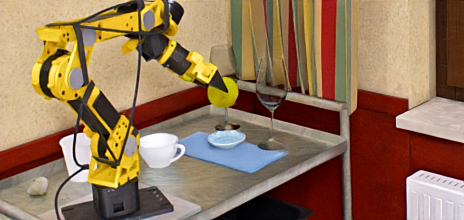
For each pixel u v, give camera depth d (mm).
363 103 2196
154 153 1886
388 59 2130
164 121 2173
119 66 2104
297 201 2468
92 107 1532
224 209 1664
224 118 2252
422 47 2131
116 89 2105
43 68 1462
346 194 2033
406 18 2067
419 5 2097
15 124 1893
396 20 2089
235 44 2246
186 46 2275
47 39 1466
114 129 1590
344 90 2017
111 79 2089
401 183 2181
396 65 2117
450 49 2120
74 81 1469
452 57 2120
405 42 2083
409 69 2094
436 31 2166
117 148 1606
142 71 2165
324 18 1980
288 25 2140
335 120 2299
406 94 2113
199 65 1706
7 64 1860
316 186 2401
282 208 2113
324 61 2012
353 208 2317
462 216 1925
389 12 2099
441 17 2147
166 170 1901
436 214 1976
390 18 2100
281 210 2116
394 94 2139
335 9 1969
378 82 2168
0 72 1849
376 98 2163
